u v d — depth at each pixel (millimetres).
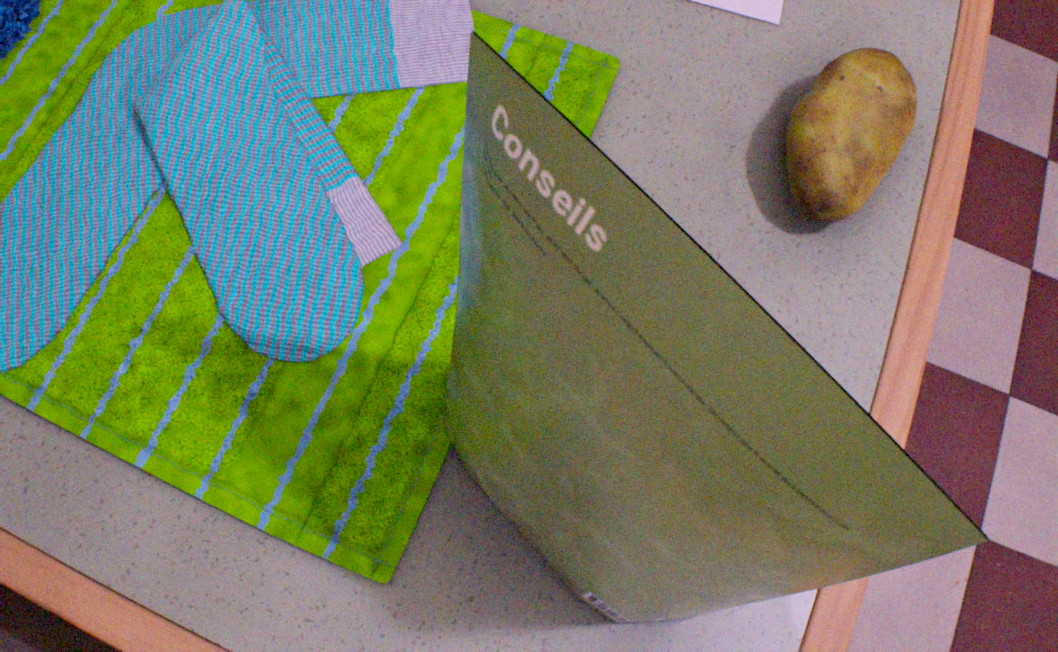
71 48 530
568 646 400
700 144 503
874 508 203
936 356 1239
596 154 219
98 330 458
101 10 541
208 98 497
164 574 414
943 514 189
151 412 441
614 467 277
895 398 443
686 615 369
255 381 447
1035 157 1369
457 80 514
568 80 516
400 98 512
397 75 514
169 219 483
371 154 498
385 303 463
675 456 246
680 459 245
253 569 415
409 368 449
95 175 490
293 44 523
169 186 485
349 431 437
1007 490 1160
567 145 225
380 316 460
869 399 444
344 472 429
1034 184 1349
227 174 484
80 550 418
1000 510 1149
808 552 233
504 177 247
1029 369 1228
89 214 481
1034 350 1240
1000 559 1123
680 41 531
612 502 294
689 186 493
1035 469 1170
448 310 461
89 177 490
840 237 480
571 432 290
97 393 445
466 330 322
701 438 233
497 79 236
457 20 529
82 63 525
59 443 439
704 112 512
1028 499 1154
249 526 423
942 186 492
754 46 530
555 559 390
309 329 453
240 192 479
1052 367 1229
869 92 460
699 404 228
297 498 424
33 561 415
